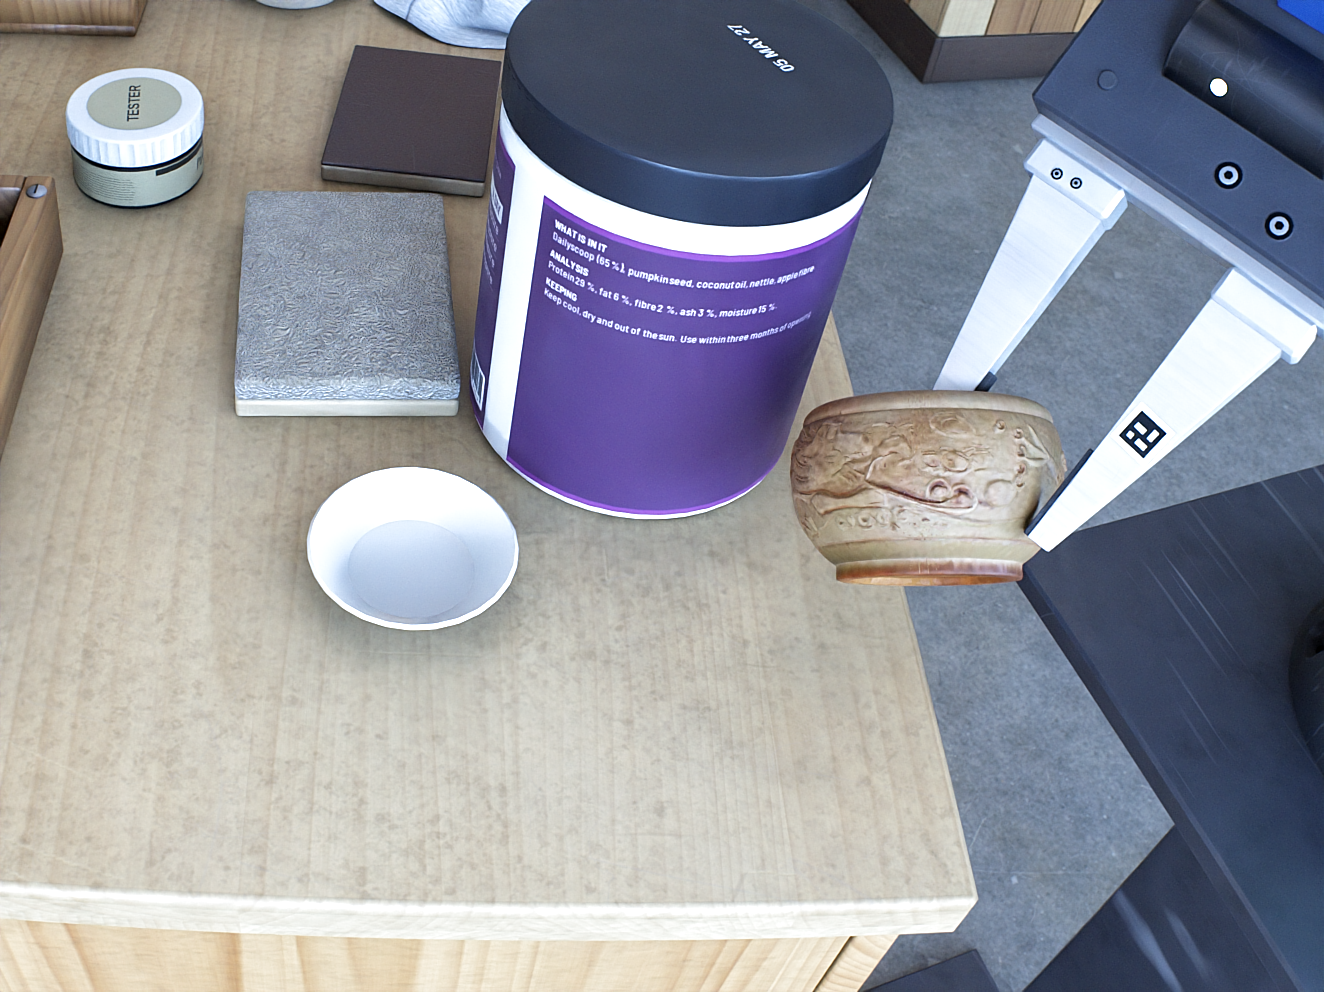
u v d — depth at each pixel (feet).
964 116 7.965
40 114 2.186
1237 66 1.262
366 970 1.536
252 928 1.388
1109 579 1.925
